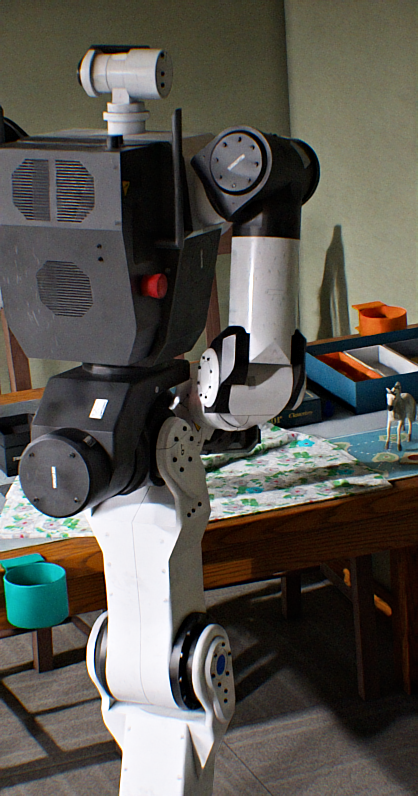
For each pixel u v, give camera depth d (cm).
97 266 279.3
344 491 342.0
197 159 281.0
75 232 278.4
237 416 287.3
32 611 313.8
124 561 309.1
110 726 323.2
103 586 332.2
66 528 333.5
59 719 441.8
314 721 434.0
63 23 457.2
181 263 286.6
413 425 370.9
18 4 452.6
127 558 308.7
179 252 285.2
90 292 281.8
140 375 294.2
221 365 282.2
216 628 313.7
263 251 281.1
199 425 304.3
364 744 423.3
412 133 425.2
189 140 288.3
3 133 290.6
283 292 281.8
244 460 357.5
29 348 290.0
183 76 470.2
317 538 343.8
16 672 464.5
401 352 406.3
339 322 474.8
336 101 456.8
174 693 310.4
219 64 472.5
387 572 473.0
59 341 287.4
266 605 490.5
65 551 326.0
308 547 343.6
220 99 474.7
